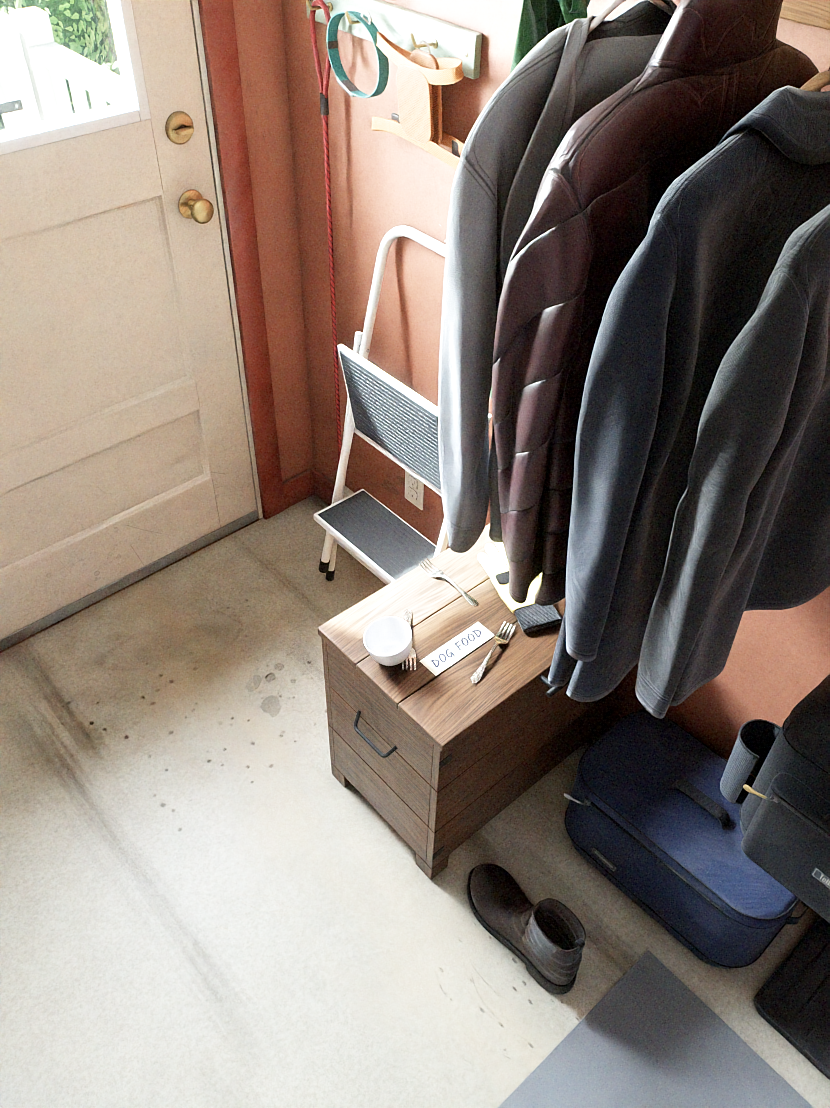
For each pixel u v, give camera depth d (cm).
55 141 173.8
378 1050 167.4
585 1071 165.2
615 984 176.4
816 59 115.8
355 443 248.9
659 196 102.9
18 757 210.2
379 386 195.7
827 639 156.7
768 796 140.4
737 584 108.7
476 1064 166.1
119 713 219.6
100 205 186.8
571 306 96.8
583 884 191.2
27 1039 167.4
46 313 193.0
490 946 181.5
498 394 109.6
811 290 77.5
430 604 177.5
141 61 176.7
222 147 195.9
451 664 166.9
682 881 167.6
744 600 111.7
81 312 198.2
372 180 192.8
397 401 193.4
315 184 208.7
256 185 208.4
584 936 164.5
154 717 219.0
